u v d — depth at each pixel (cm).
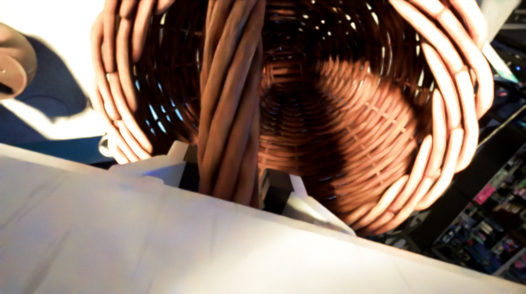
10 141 54.3
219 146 10.0
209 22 11.4
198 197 7.5
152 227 6.0
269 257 6.4
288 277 6.1
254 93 10.5
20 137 54.5
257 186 10.8
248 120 10.2
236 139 9.9
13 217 5.2
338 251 7.4
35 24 45.8
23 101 51.3
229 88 10.1
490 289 8.3
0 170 6.1
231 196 10.1
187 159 10.9
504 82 177.0
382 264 7.6
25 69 42.2
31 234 5.1
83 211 5.8
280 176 12.3
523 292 8.8
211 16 11.4
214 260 5.8
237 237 6.6
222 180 9.9
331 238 7.8
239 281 5.6
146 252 5.5
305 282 6.1
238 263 5.9
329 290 6.2
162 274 5.2
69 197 6.0
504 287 8.7
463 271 8.8
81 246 5.2
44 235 5.1
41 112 53.4
